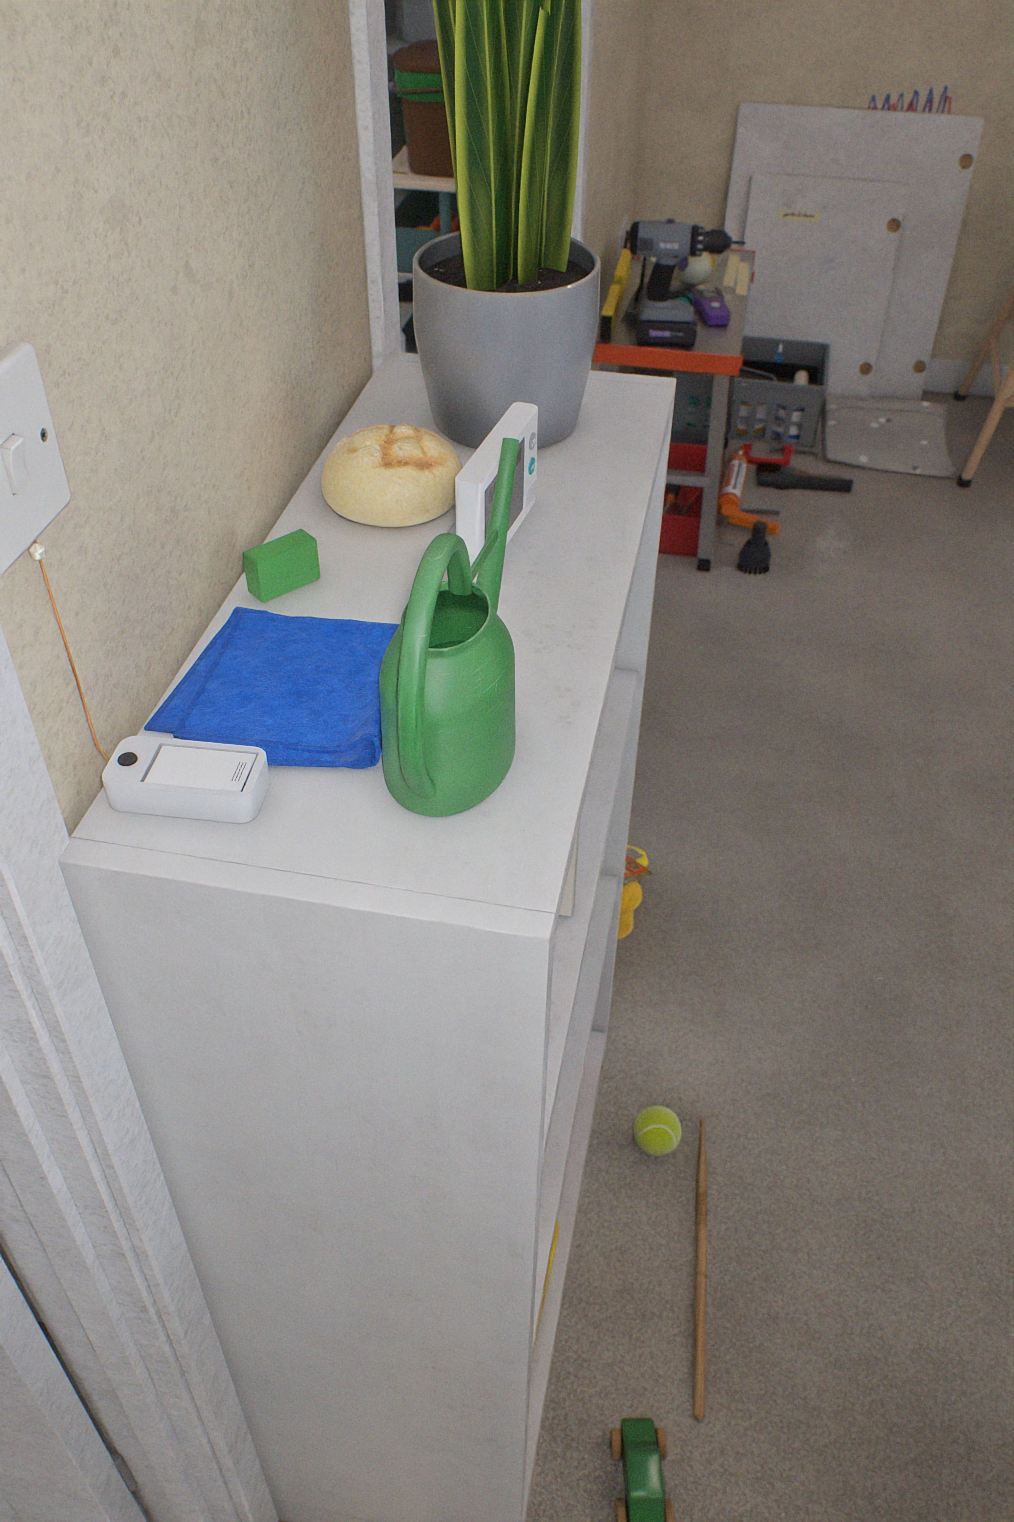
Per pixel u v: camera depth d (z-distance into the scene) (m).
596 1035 1.736
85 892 0.676
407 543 0.903
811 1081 1.786
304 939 0.664
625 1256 1.587
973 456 3.044
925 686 2.481
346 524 0.922
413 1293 0.921
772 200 3.193
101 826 0.681
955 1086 1.782
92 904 0.682
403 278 2.942
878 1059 1.815
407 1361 1.005
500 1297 0.897
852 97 3.059
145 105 0.671
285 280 0.908
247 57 0.790
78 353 0.638
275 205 0.869
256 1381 1.101
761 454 3.204
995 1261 1.587
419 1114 0.756
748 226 3.236
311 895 0.645
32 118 0.570
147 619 0.760
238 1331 1.034
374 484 0.898
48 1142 0.780
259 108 0.819
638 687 1.331
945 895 2.059
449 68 0.868
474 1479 1.153
